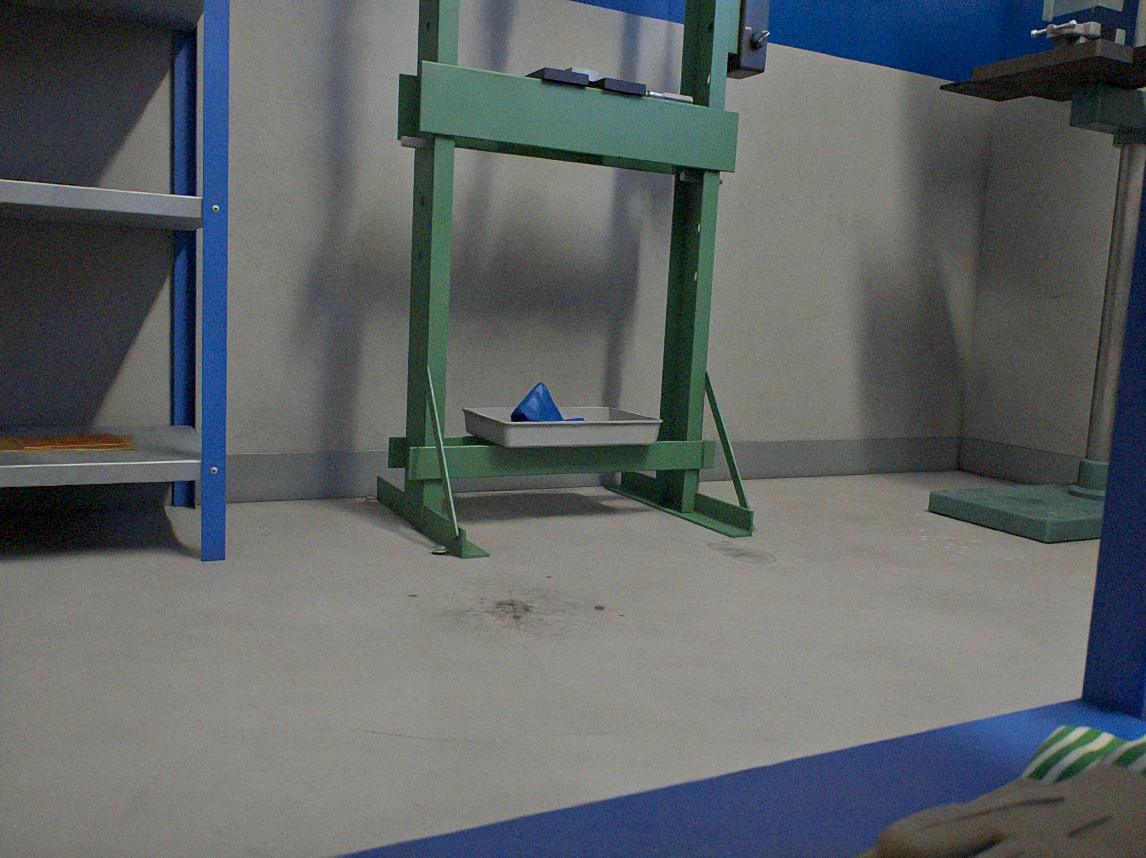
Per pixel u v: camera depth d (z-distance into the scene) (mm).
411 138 1748
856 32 2529
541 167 2181
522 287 2198
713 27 1947
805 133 2498
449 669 1149
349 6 1949
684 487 2060
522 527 1886
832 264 2595
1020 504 2121
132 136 1804
